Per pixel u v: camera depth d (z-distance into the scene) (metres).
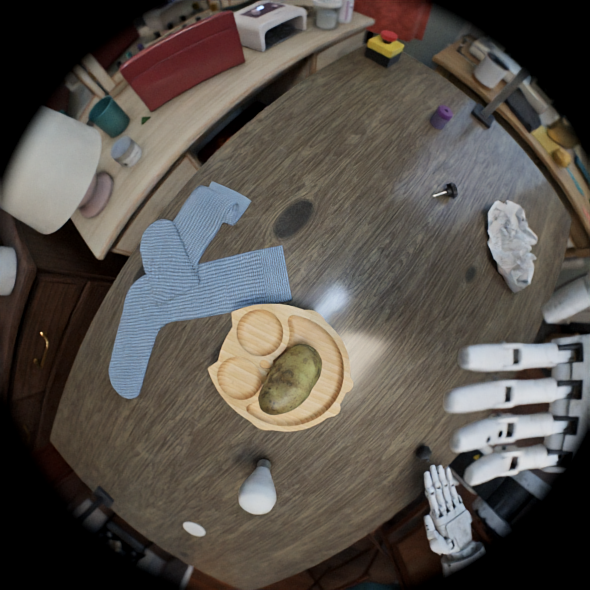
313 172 0.369
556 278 0.361
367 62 0.381
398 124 0.373
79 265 0.419
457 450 0.075
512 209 0.342
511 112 0.436
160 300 0.342
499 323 0.358
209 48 0.327
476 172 0.369
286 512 0.346
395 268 0.362
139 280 0.360
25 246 0.255
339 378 0.317
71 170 0.244
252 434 0.353
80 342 0.500
